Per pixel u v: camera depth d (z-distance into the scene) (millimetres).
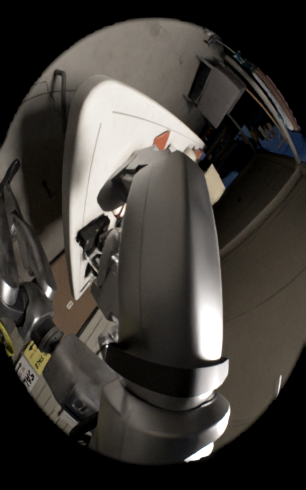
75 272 361
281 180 1712
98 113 116
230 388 839
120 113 146
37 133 406
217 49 801
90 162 164
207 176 633
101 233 280
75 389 159
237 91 864
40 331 200
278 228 1420
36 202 688
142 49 511
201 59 849
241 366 917
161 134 305
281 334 672
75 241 260
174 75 1001
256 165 3395
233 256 2342
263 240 1691
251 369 780
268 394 385
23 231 316
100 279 87
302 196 959
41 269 320
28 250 309
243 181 3909
